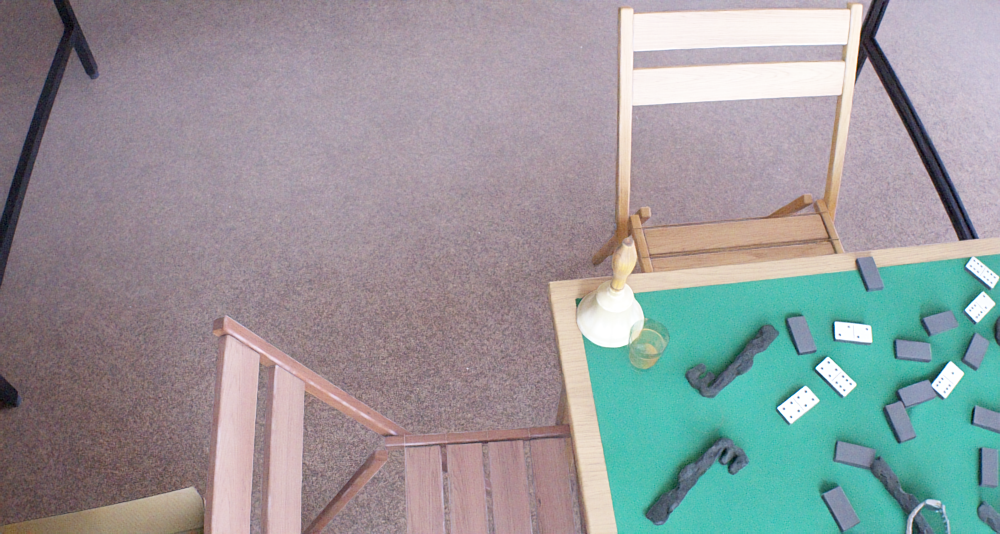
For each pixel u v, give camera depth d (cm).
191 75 230.4
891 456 89.6
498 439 118.6
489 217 199.5
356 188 205.3
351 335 182.3
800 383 95.4
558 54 231.1
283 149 213.1
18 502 159.6
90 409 172.4
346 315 185.2
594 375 96.8
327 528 158.1
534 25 238.3
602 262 191.8
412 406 172.7
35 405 172.7
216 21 243.7
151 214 202.3
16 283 191.4
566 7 242.8
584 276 189.8
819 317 100.4
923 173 206.0
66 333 183.3
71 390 175.0
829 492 86.8
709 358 97.6
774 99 220.8
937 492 86.7
